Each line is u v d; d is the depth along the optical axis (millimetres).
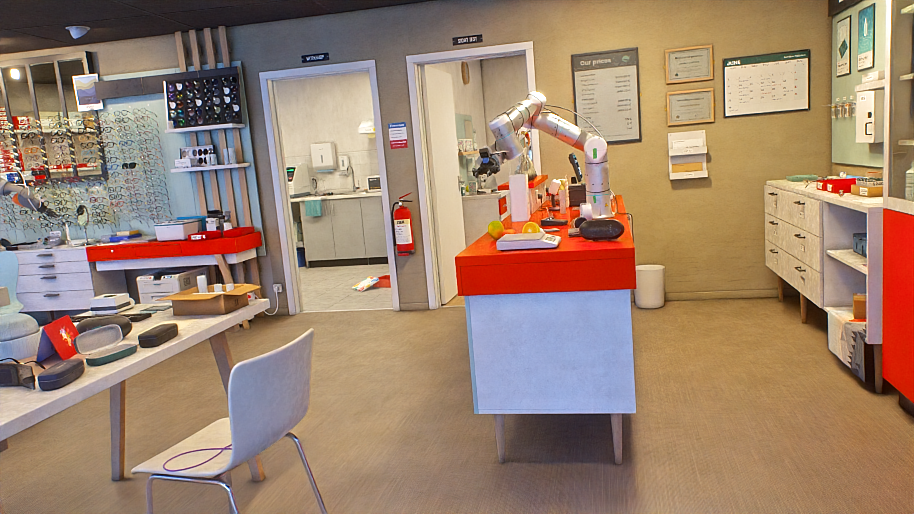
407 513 2629
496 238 3207
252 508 2775
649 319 5099
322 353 4932
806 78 5157
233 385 1950
